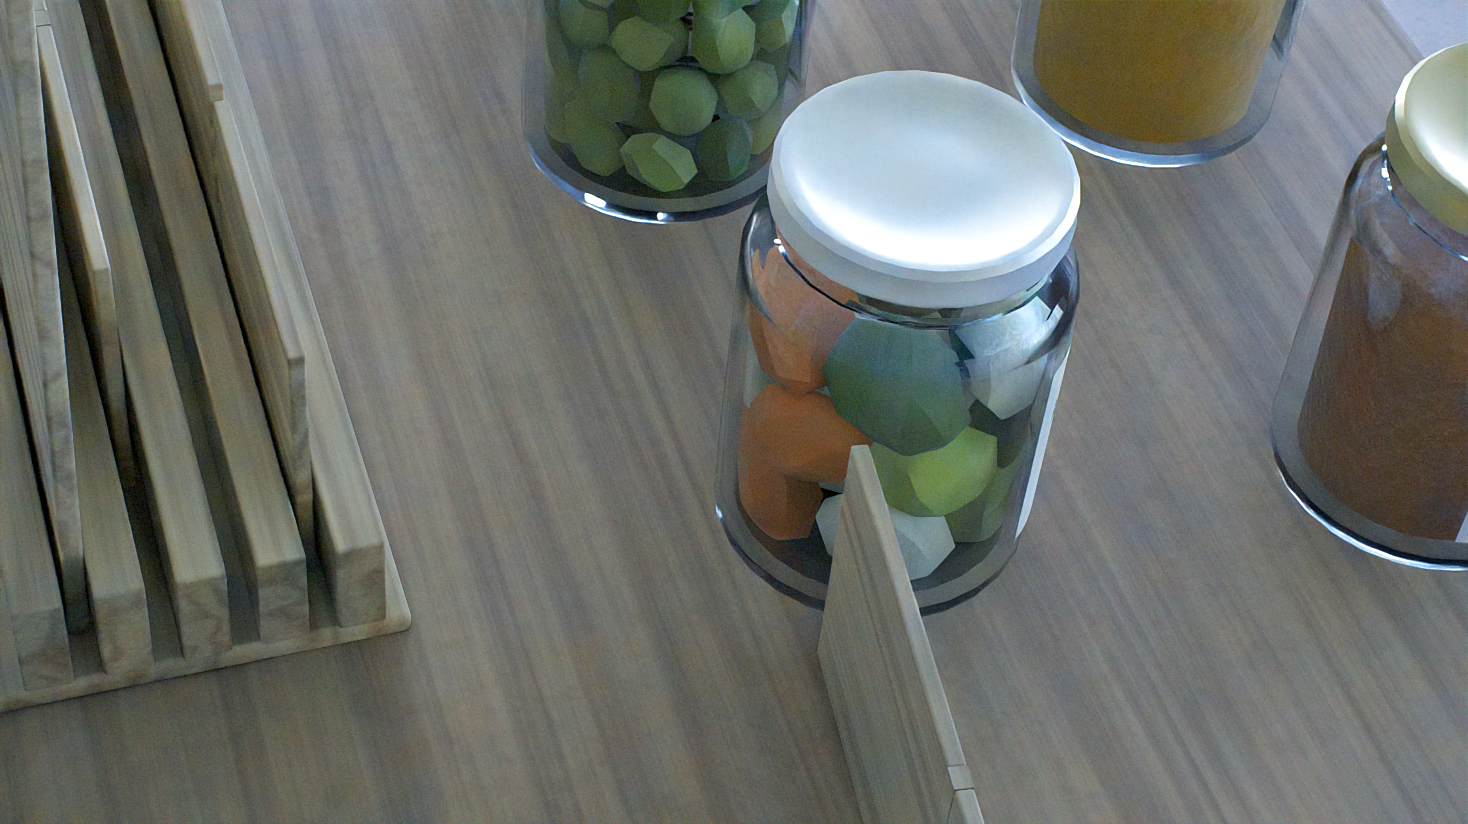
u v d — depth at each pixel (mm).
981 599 654
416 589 643
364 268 713
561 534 658
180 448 621
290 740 611
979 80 783
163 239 681
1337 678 647
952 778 530
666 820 605
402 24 779
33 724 609
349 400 681
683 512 665
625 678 630
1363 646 654
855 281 574
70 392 630
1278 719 637
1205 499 682
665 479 672
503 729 618
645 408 687
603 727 620
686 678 632
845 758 620
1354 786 626
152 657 612
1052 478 682
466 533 655
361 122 750
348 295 706
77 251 639
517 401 685
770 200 590
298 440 602
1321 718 639
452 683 625
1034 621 651
